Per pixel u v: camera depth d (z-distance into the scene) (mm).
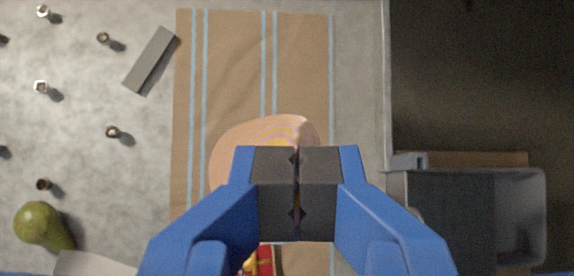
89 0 585
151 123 575
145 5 592
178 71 585
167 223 562
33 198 547
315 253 576
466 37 1312
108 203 557
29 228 490
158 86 581
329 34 614
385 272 66
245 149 97
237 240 86
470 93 1292
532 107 1310
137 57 583
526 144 1293
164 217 562
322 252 577
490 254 765
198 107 583
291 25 609
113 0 588
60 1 580
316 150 97
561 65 1340
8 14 570
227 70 592
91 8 584
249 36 601
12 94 559
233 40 598
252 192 86
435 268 66
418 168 498
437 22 1307
